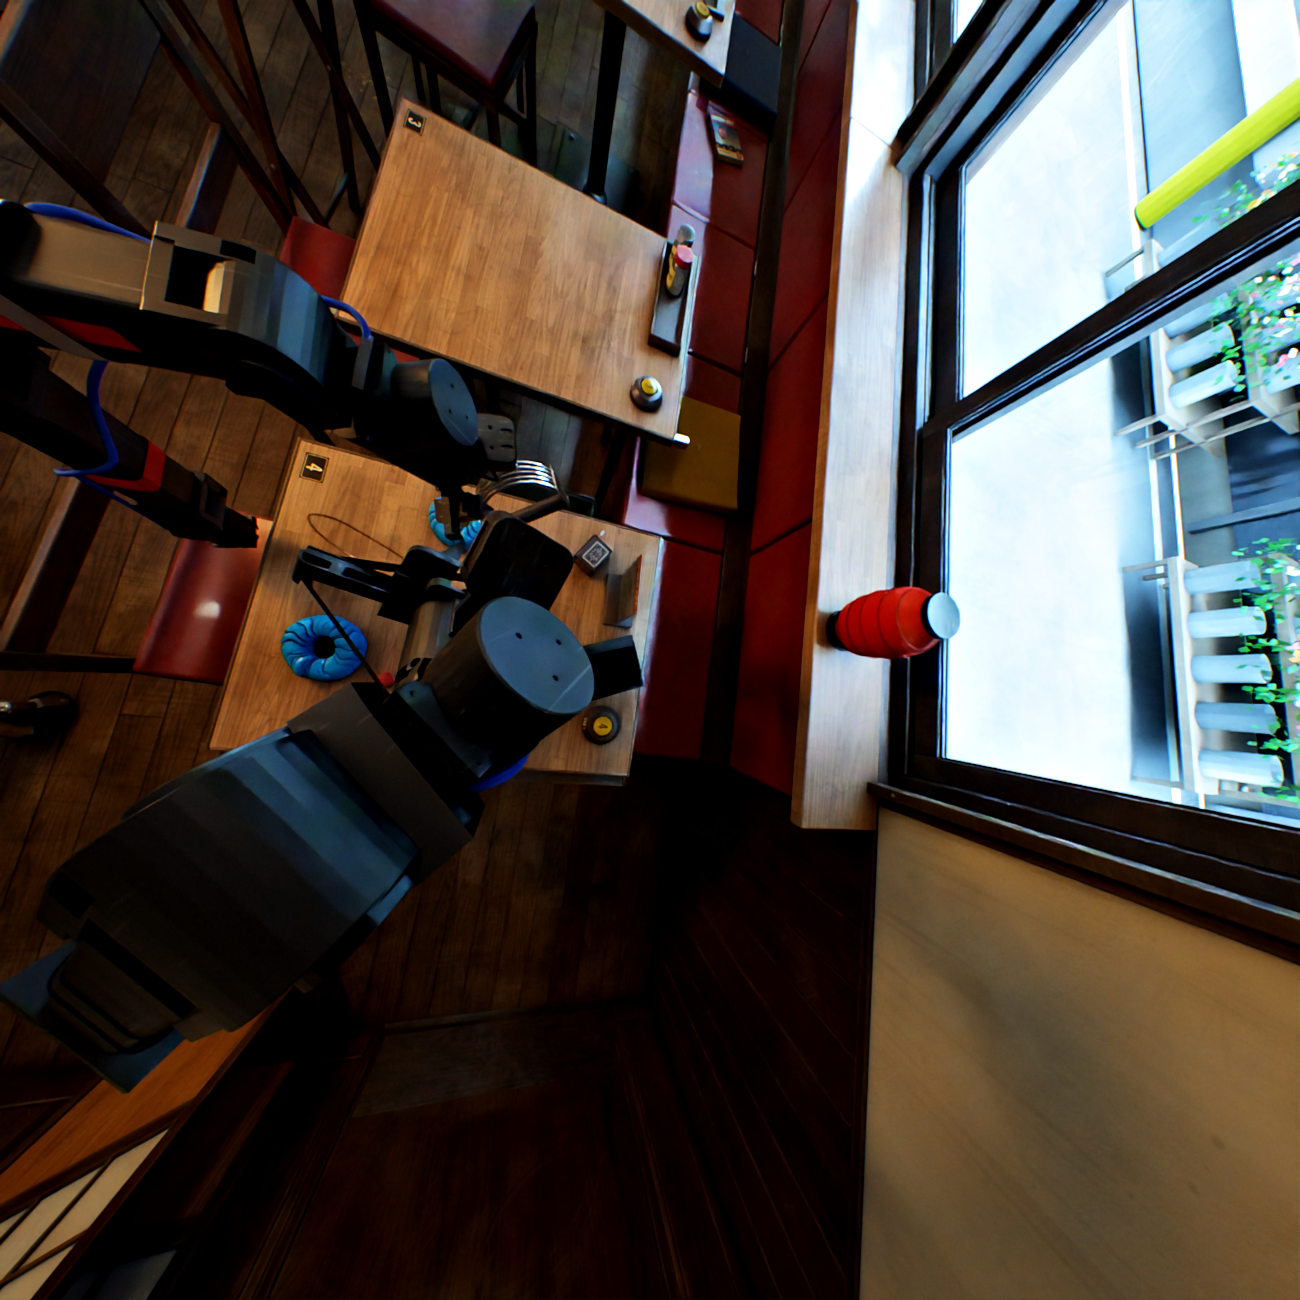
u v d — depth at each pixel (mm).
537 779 688
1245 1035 295
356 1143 839
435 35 997
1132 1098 339
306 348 224
